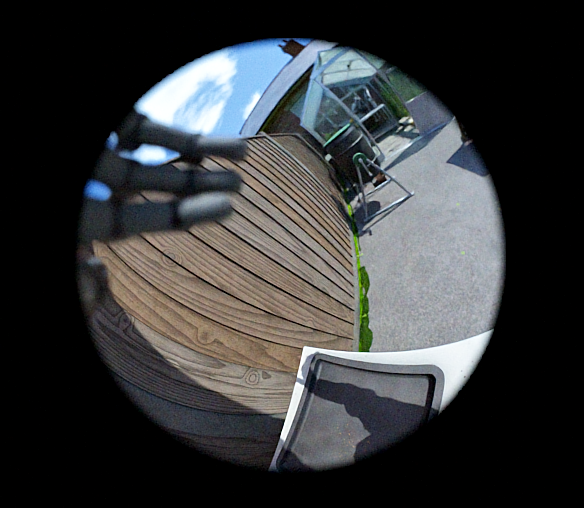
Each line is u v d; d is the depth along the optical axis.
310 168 1.429
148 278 0.222
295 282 0.562
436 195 0.692
